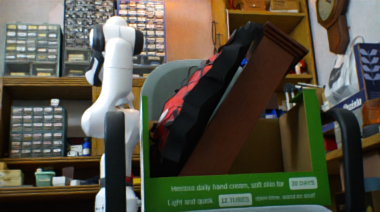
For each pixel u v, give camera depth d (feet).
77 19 8.803
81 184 7.266
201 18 10.058
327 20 8.142
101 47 5.398
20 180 6.716
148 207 3.061
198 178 3.165
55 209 8.309
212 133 3.441
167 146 3.284
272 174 3.254
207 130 3.442
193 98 3.324
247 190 3.196
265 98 3.585
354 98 5.678
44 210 8.267
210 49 9.898
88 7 8.657
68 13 8.545
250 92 3.579
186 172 3.331
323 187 3.287
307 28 9.242
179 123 3.266
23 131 7.791
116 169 2.879
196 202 3.119
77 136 8.831
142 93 4.358
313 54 9.219
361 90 5.521
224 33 8.869
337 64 6.519
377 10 6.985
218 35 9.073
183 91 3.751
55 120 8.223
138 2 8.879
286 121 4.149
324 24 8.323
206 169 3.360
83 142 8.823
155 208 3.066
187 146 3.362
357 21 7.557
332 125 6.236
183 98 3.373
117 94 5.170
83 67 8.560
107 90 5.183
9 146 7.680
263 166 4.214
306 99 3.453
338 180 7.431
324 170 3.323
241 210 2.727
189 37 9.875
